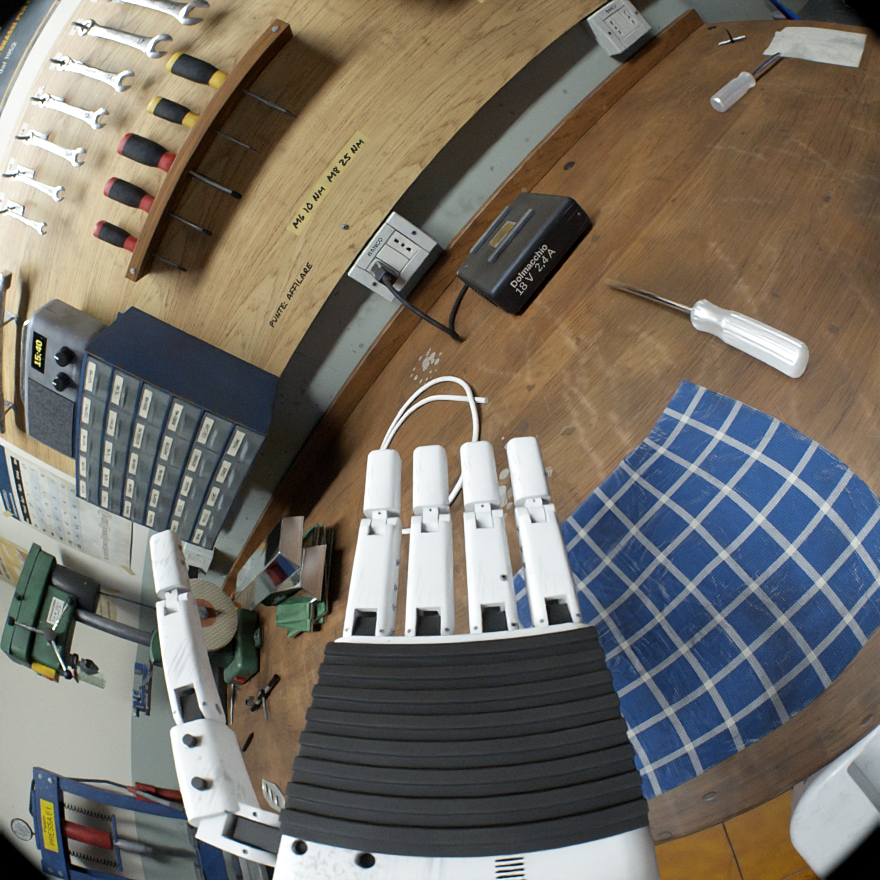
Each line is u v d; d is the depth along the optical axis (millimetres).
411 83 347
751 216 195
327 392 659
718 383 198
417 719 65
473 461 150
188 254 417
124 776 607
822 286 140
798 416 146
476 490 142
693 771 107
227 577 918
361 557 126
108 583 856
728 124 219
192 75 233
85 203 299
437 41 307
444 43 311
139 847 322
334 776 52
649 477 217
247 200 400
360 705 71
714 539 166
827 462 123
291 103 329
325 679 78
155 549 116
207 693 77
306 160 389
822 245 139
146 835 444
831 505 115
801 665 94
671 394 226
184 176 323
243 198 396
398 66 326
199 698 74
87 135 233
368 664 82
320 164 398
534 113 421
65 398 370
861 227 107
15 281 299
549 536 123
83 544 723
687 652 151
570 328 329
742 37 182
